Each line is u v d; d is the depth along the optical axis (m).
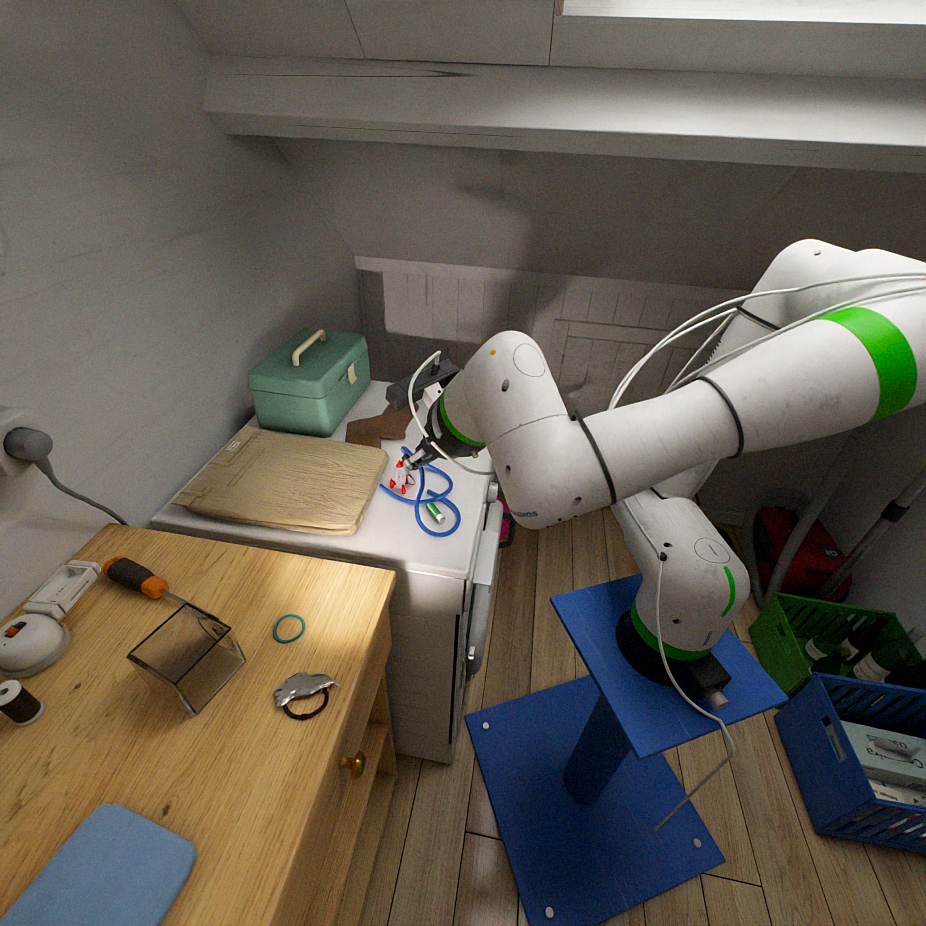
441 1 0.699
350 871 1.035
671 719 0.723
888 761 1.229
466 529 0.830
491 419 0.521
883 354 0.437
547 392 0.516
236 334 1.042
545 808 1.195
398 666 0.983
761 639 1.550
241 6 0.753
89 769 0.491
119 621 0.628
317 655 0.600
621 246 1.330
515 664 1.515
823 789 1.171
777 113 0.738
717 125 0.749
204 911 0.409
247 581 0.687
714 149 0.776
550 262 1.489
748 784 1.268
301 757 0.507
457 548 0.793
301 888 0.514
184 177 0.832
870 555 1.617
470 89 0.800
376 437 1.030
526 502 0.501
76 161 0.640
